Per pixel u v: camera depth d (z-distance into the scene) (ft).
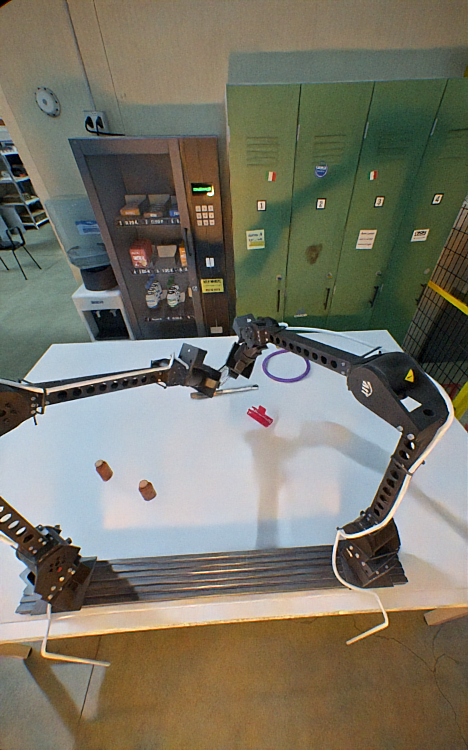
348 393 4.027
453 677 3.883
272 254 5.063
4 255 17.413
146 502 2.884
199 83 4.727
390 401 1.321
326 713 3.658
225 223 6.126
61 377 4.383
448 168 4.397
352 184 4.432
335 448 3.340
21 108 4.799
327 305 5.828
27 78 4.585
